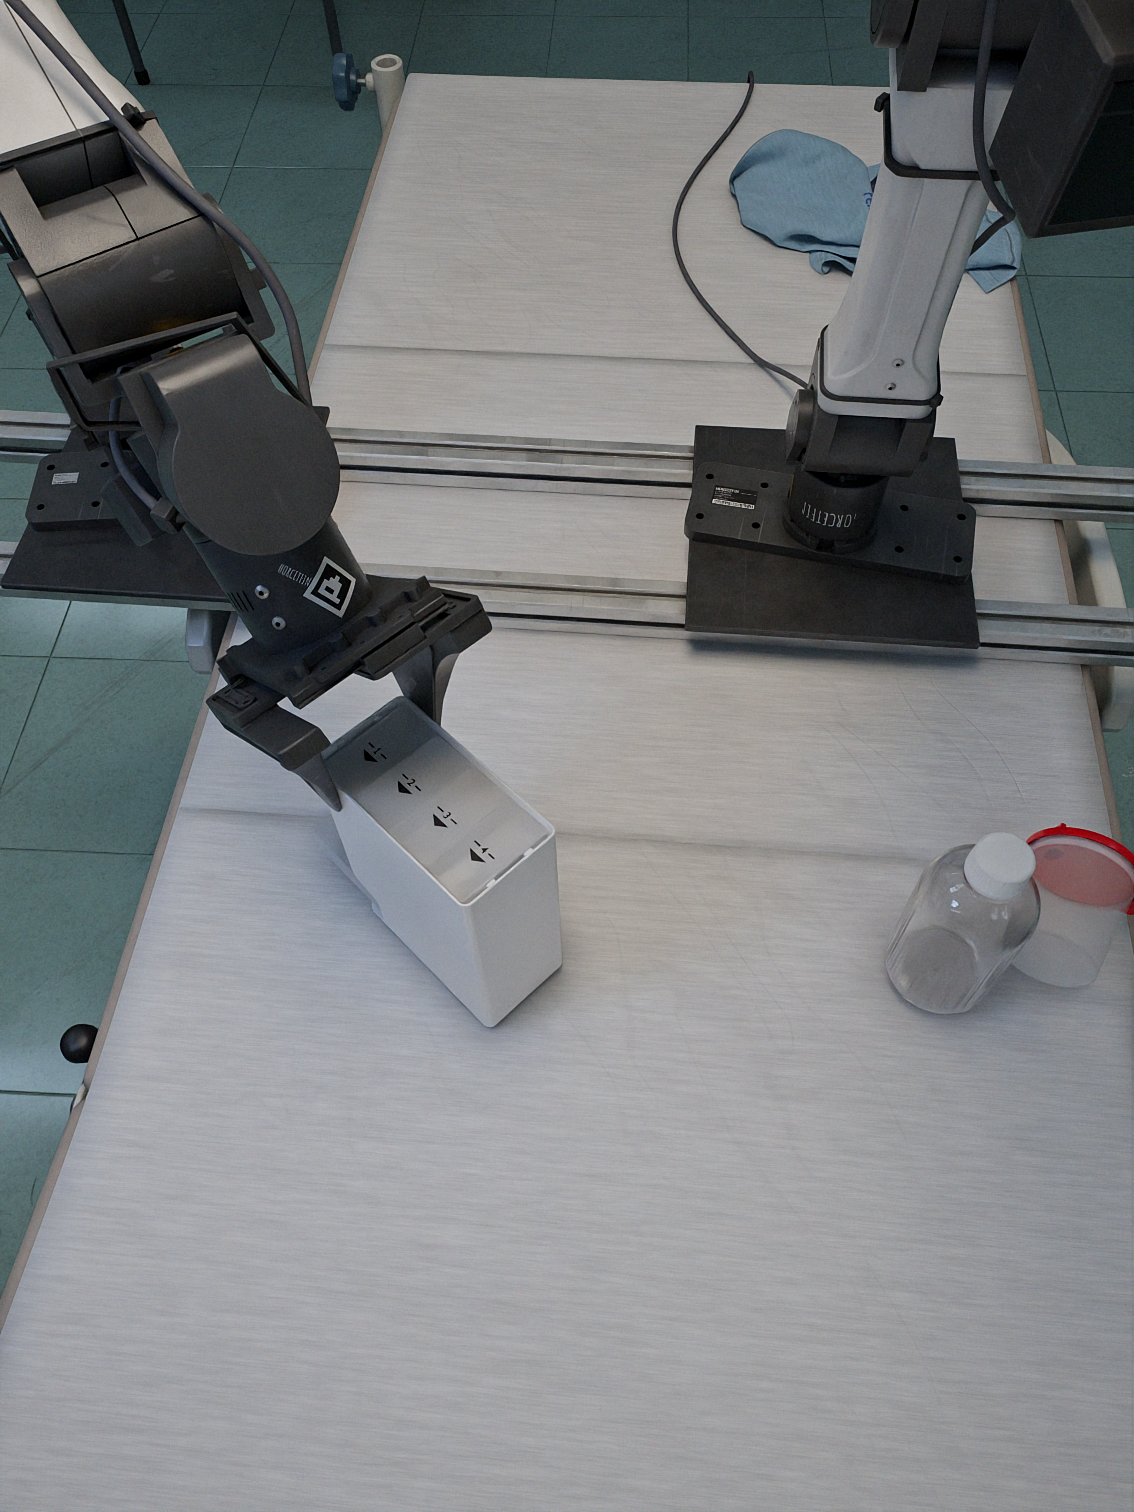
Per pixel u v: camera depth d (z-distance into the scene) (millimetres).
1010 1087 610
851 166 1006
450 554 821
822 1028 630
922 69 447
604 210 1042
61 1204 582
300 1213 578
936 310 560
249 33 2385
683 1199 580
